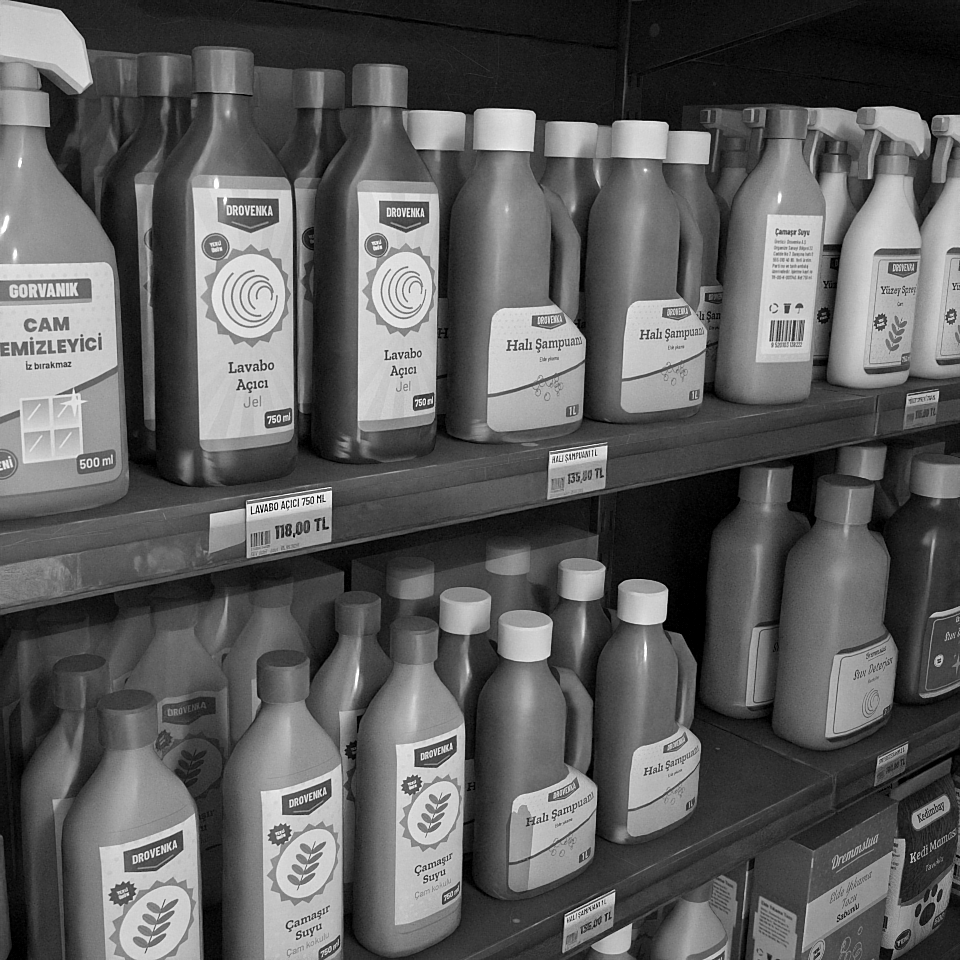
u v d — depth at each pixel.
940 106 1.767
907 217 1.199
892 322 1.208
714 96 1.442
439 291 0.923
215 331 0.723
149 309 0.773
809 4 1.147
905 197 1.201
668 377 0.995
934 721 1.392
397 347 0.811
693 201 1.097
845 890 1.380
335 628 0.965
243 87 0.716
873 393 1.187
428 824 0.920
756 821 1.169
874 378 1.210
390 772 0.898
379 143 0.786
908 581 1.399
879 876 1.431
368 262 0.787
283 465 0.772
